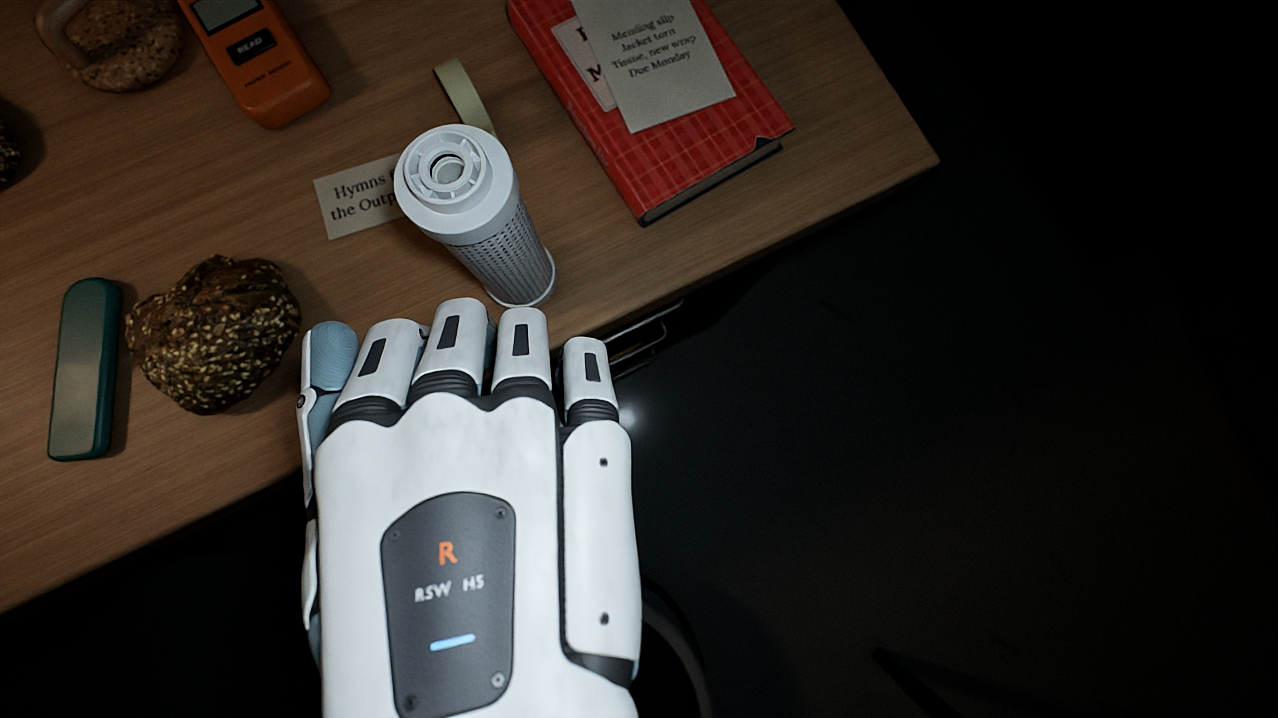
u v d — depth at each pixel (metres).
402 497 0.110
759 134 0.369
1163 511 1.229
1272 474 1.230
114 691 1.113
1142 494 1.235
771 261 0.722
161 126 0.396
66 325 0.354
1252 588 1.199
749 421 1.251
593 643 0.100
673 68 0.377
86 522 0.340
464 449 0.115
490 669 0.094
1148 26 1.033
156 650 1.129
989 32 1.321
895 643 1.161
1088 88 1.181
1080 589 1.191
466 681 0.093
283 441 0.352
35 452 0.348
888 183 0.399
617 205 0.391
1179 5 0.977
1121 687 1.153
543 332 0.158
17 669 1.117
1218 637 1.177
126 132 0.394
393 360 0.141
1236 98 0.961
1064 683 1.152
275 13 0.390
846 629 1.165
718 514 1.208
